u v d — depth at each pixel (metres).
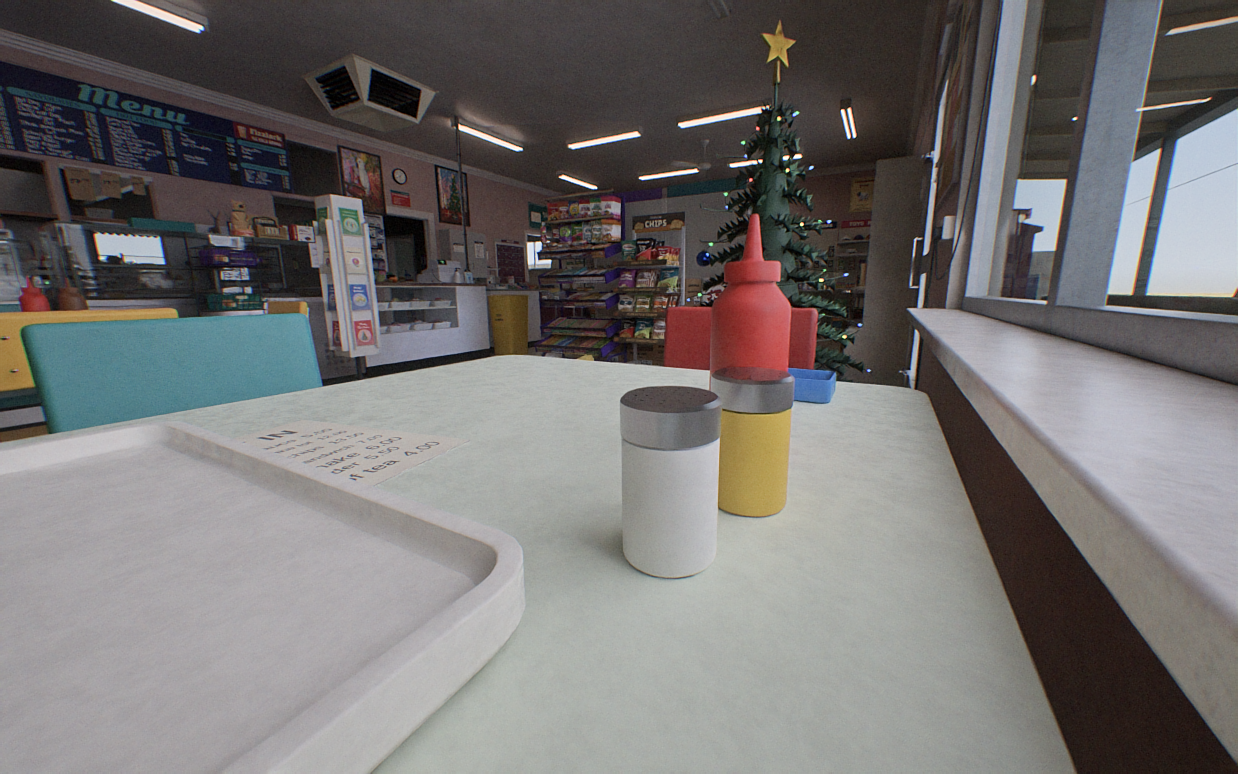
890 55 4.328
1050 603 0.503
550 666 0.160
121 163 4.507
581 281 4.646
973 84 1.442
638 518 0.207
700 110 5.627
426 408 0.512
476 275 8.203
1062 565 0.482
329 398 0.563
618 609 0.188
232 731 0.118
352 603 0.166
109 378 0.705
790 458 0.354
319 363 4.154
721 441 0.264
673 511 0.200
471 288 5.654
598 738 0.134
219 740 0.116
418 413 0.491
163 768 0.109
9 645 0.147
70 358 0.672
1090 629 0.413
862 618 0.182
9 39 3.870
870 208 8.190
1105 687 0.380
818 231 1.400
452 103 5.370
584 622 0.181
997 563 0.710
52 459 0.307
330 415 0.486
